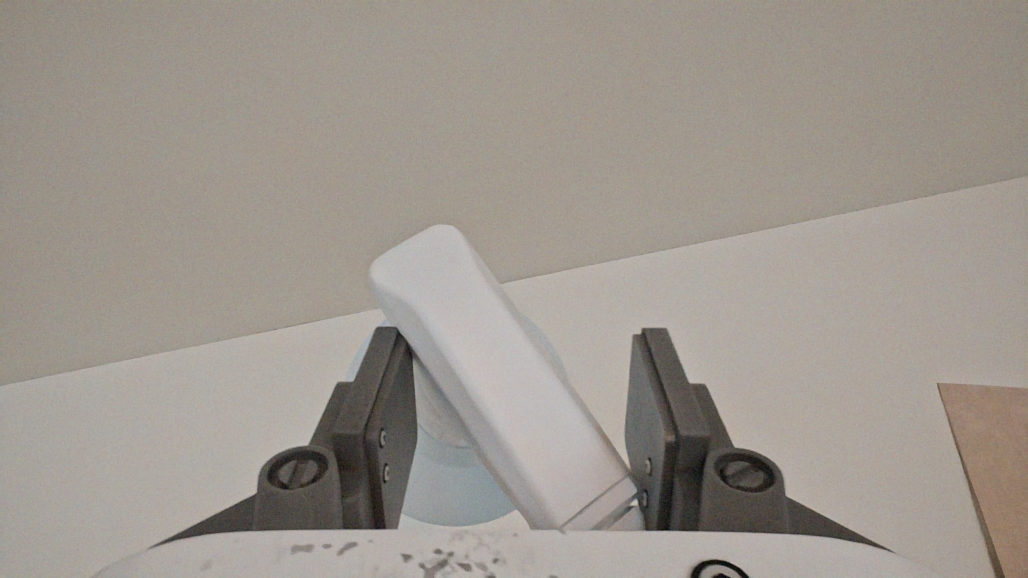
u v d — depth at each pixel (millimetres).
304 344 612
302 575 69
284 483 104
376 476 115
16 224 443
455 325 135
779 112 548
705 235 677
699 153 566
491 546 73
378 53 406
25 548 511
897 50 523
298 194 486
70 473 543
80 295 515
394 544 73
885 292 658
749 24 462
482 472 198
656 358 132
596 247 644
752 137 566
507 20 410
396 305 139
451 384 135
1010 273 675
